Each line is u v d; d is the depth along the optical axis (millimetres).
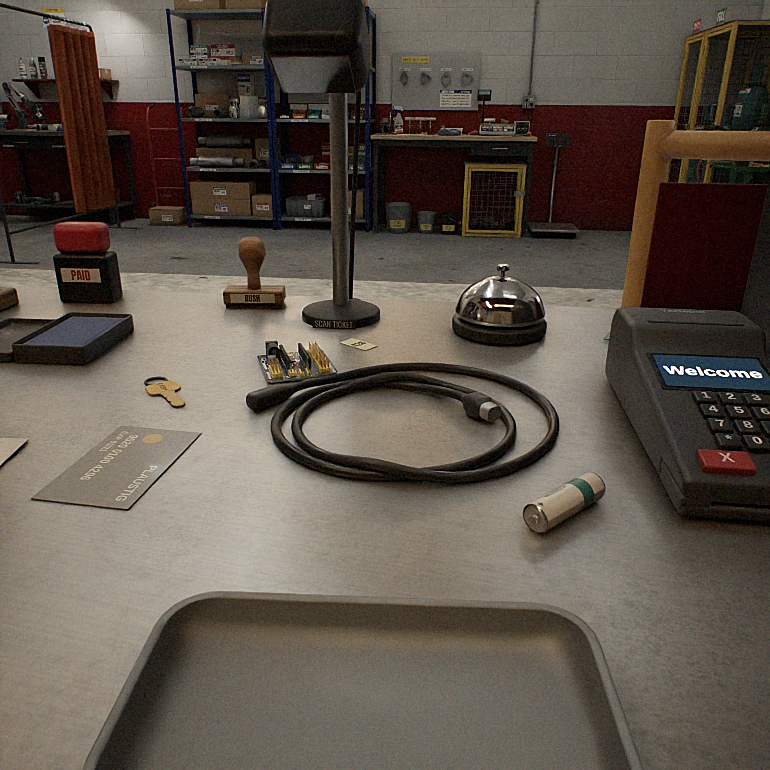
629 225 6598
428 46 6200
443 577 280
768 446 325
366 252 5491
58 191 7146
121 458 372
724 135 1867
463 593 271
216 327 603
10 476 355
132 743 196
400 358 530
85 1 6394
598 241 6057
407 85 6330
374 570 284
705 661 238
